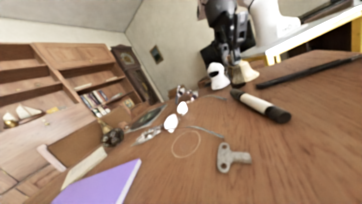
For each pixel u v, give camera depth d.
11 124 0.879
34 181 0.798
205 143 0.153
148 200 0.117
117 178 0.165
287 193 0.072
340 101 0.112
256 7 0.514
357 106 0.099
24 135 0.881
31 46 1.059
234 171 0.101
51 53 1.144
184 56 2.023
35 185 0.798
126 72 2.019
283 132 0.112
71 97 1.323
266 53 0.424
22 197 0.745
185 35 1.821
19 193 0.740
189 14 1.636
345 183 0.064
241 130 0.142
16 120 0.954
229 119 0.176
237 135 0.138
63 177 0.316
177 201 0.102
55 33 1.474
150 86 2.368
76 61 1.305
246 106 0.186
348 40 0.869
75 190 0.195
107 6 1.650
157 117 0.403
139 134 0.329
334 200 0.061
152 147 0.218
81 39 1.716
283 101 0.153
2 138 0.802
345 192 0.062
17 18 1.224
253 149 0.111
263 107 0.139
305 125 0.107
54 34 1.463
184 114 0.295
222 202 0.085
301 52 1.041
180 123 0.255
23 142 0.869
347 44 0.885
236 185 0.090
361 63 0.145
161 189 0.121
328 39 1.040
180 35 1.863
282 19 0.496
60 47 1.216
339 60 0.166
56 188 0.268
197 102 0.333
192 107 0.314
